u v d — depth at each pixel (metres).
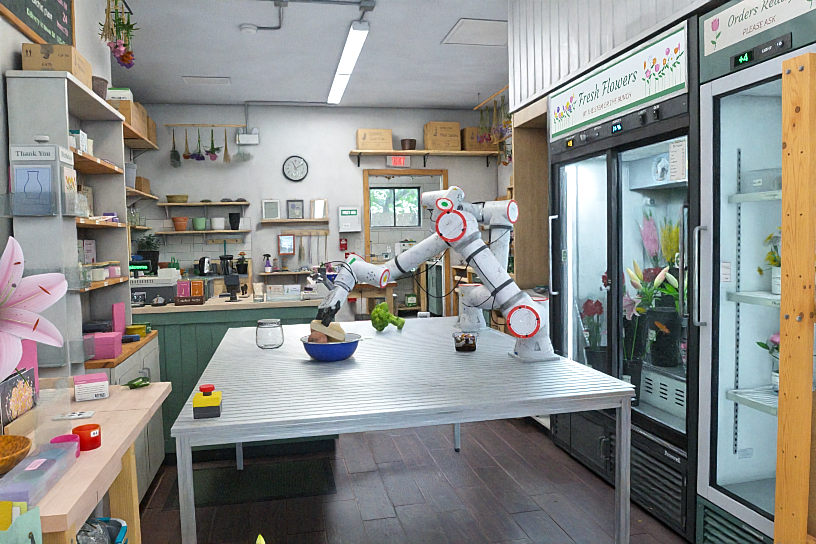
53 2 2.730
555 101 3.330
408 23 4.571
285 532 2.550
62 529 0.901
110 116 2.984
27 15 2.435
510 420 4.049
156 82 6.027
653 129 2.466
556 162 3.354
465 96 7.008
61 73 2.259
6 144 2.249
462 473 3.155
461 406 1.623
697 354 2.252
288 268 7.363
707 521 2.225
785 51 1.794
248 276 6.658
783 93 1.259
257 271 7.287
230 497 2.904
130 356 2.619
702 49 2.155
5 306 0.853
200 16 4.302
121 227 3.124
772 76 1.853
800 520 1.255
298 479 3.114
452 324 3.143
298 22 4.487
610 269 2.853
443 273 7.801
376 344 2.598
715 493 2.171
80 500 0.965
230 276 3.417
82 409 1.489
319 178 7.380
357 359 2.281
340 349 2.217
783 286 1.281
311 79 6.102
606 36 2.790
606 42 2.792
